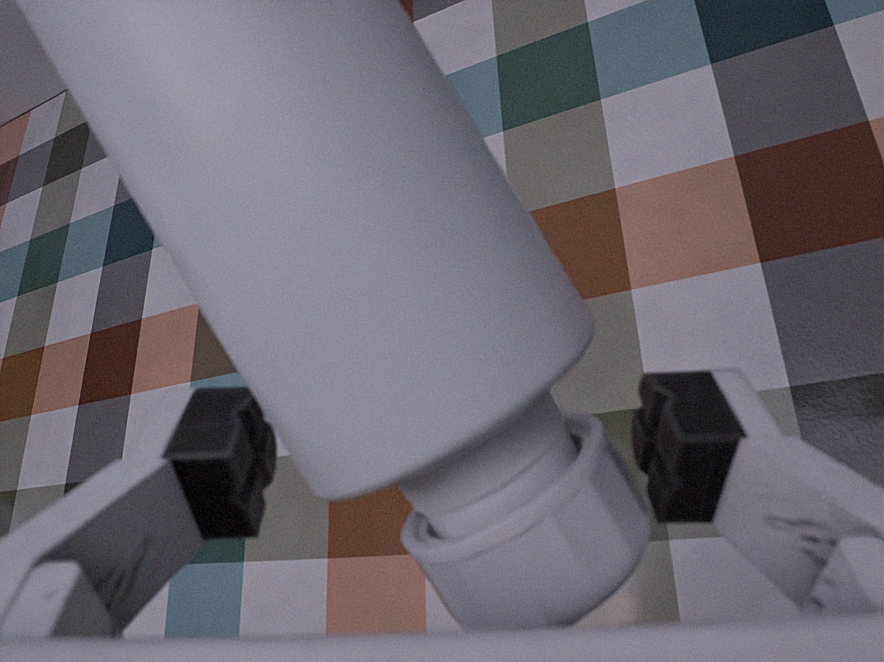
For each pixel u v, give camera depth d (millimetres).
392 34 79
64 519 75
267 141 71
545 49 451
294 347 75
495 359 74
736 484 86
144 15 70
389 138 74
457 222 75
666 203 374
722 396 90
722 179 363
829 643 51
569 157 414
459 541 84
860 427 295
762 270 338
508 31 473
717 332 338
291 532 419
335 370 74
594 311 373
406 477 76
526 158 429
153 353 537
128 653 53
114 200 639
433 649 53
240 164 71
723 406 89
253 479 95
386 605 373
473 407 73
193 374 507
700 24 402
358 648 53
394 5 83
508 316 76
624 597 318
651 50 412
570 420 105
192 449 85
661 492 91
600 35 434
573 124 421
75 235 652
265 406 85
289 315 74
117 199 637
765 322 329
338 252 72
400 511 388
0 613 64
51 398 583
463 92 473
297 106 71
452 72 485
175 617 439
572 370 368
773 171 352
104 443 530
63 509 76
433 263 73
